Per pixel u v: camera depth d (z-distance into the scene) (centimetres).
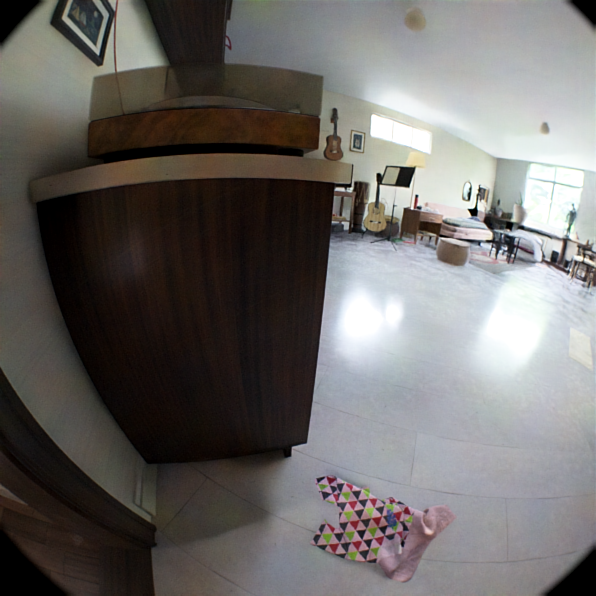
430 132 409.2
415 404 79.2
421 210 354.1
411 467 55.5
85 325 27.5
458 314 148.3
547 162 348.8
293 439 54.4
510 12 59.4
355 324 132.2
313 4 116.8
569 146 219.0
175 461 45.6
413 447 62.1
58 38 10.7
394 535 35.8
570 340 111.2
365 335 122.4
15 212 15.6
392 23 129.2
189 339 34.6
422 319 140.4
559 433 51.8
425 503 44.0
